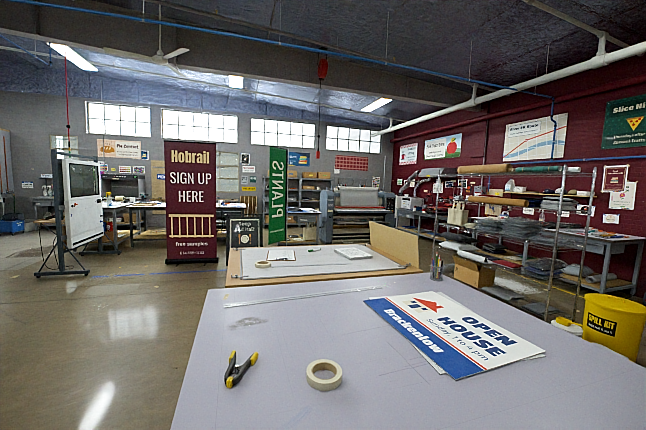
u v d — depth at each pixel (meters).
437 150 8.060
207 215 4.794
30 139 7.118
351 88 5.503
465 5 3.448
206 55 4.660
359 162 10.035
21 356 2.163
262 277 1.711
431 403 0.759
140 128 7.966
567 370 0.910
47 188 7.357
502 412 0.731
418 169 8.942
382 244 2.527
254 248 2.432
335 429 0.668
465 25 3.851
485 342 1.059
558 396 0.791
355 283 1.679
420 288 1.631
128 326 2.705
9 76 6.842
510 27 3.779
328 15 3.946
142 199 6.125
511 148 5.837
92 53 5.950
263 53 4.931
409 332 1.118
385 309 1.321
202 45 4.623
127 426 1.604
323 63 4.799
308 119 9.324
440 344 1.038
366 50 4.839
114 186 7.789
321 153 9.579
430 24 3.917
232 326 1.131
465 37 4.139
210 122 8.514
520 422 0.699
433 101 6.001
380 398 0.773
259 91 7.600
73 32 4.071
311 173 9.165
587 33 3.698
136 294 3.457
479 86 5.457
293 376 0.851
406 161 9.564
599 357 0.985
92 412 1.685
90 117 7.565
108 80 7.509
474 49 4.442
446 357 0.958
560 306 3.532
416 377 0.864
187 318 2.919
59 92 7.206
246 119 8.710
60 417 1.632
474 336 1.101
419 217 7.778
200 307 3.184
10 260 4.545
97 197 4.788
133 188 7.951
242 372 0.831
